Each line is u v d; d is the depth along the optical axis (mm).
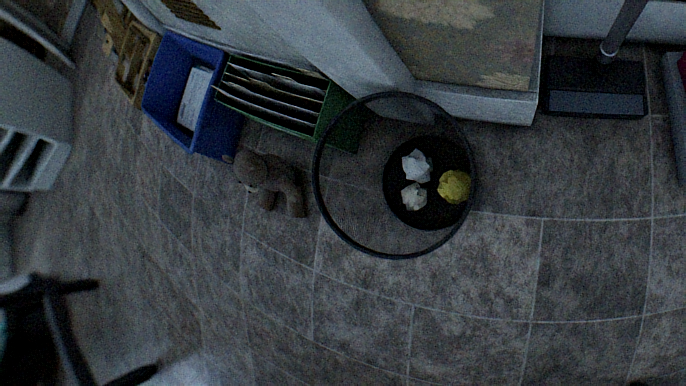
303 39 368
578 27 802
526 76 501
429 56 477
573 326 435
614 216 588
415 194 575
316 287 448
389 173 639
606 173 647
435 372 341
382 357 350
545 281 508
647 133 698
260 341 250
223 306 282
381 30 423
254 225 511
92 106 469
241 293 355
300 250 501
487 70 497
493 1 334
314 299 425
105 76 616
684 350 333
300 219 550
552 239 565
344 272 489
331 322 392
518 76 504
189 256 350
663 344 364
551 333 426
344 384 241
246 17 436
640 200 605
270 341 269
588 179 641
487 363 372
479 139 698
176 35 625
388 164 639
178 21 558
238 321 269
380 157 603
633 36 814
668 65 744
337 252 517
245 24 464
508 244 559
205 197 513
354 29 345
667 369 298
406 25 401
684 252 518
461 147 686
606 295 478
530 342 413
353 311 427
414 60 499
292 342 301
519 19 359
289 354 260
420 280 501
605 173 647
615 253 537
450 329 430
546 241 562
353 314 422
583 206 606
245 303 336
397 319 433
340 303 435
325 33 340
